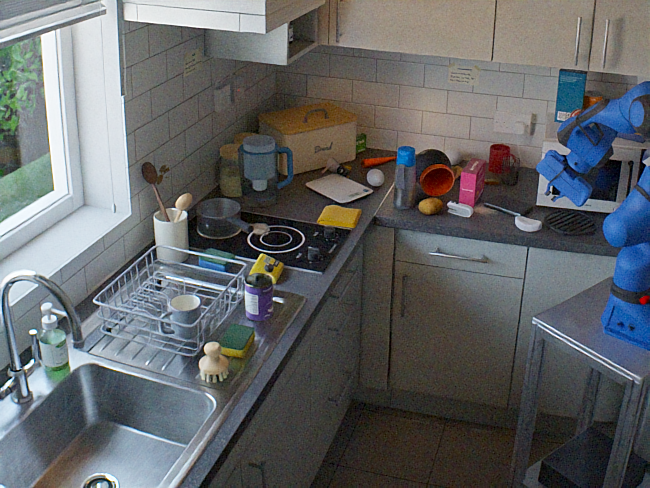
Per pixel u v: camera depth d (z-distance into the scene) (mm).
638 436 2490
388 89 3117
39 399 1534
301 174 2886
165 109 2343
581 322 2124
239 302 1972
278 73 3228
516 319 2565
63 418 1601
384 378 2736
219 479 1534
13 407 1495
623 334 2045
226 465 1569
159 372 1687
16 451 1434
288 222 2478
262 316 1920
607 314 2089
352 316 2575
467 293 2590
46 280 1420
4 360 1637
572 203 2620
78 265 1931
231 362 1749
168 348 1783
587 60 2562
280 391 1894
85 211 2176
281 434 1927
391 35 2721
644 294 2036
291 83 3222
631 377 1881
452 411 2791
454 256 2525
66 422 1610
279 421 1903
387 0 2698
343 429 2717
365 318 2696
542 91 2956
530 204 2650
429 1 2660
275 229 2425
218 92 2665
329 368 2343
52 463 1544
